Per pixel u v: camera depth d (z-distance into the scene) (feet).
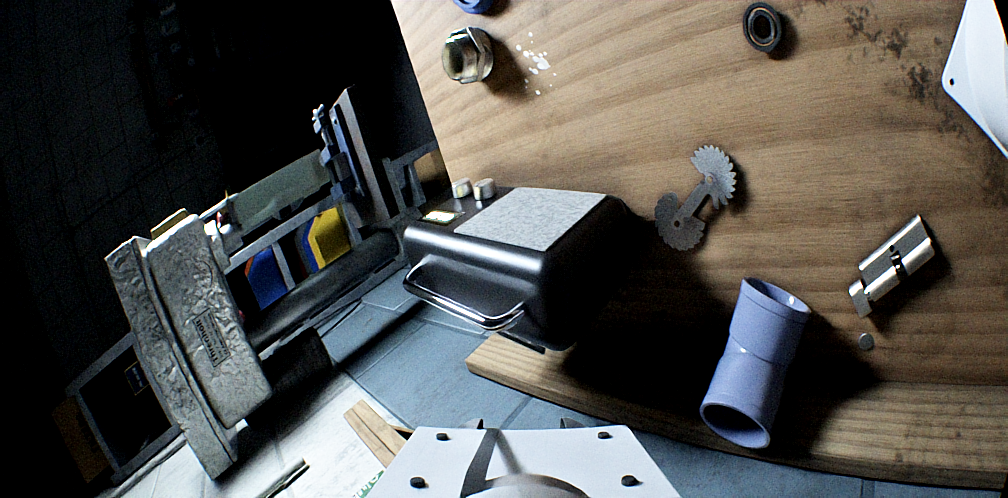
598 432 0.606
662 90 1.044
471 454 0.539
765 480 0.856
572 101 1.306
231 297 2.367
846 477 0.677
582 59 1.202
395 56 7.045
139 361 2.738
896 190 0.590
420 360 2.524
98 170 4.908
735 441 0.938
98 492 2.368
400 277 4.592
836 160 0.713
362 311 4.065
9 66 2.750
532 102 1.439
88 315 4.759
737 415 0.977
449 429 0.642
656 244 1.284
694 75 0.948
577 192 1.326
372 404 2.259
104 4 4.454
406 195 5.228
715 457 1.029
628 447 0.532
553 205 1.286
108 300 5.138
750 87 0.837
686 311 1.287
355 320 3.892
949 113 0.403
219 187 6.986
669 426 1.155
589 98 1.250
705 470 1.011
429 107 1.928
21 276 3.462
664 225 1.204
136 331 1.680
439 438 0.590
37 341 3.722
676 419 1.145
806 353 0.954
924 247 0.528
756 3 0.710
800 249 0.881
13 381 3.111
